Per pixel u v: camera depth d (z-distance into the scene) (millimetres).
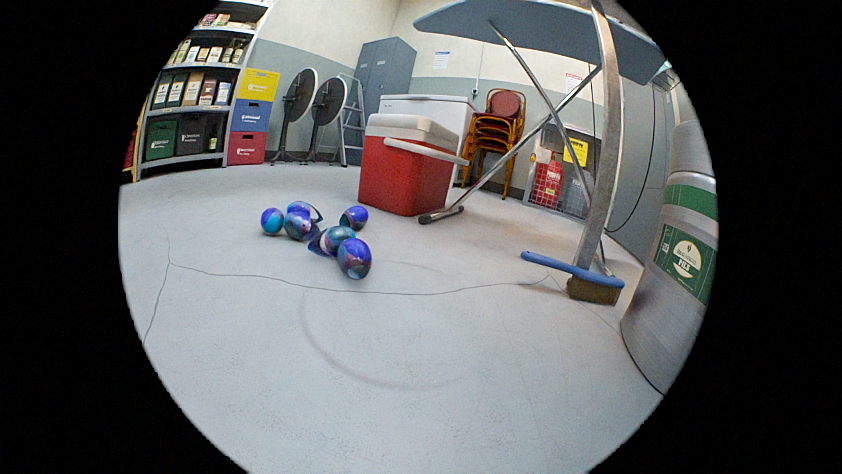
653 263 222
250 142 1501
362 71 2444
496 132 1953
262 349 168
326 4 1558
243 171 1196
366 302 298
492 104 2047
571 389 166
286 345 187
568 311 336
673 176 178
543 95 580
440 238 618
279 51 1507
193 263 239
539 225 1104
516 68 2010
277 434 88
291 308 245
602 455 52
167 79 443
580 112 1779
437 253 514
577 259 416
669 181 196
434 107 1963
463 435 126
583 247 405
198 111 951
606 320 303
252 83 1260
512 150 728
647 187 794
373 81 2391
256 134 1524
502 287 404
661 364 112
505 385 185
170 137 767
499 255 569
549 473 64
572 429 109
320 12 1581
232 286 238
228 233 376
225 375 115
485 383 189
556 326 292
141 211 279
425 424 137
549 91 1900
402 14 2483
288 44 1543
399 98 2116
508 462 91
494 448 110
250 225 445
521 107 1913
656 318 165
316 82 1594
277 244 395
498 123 1887
